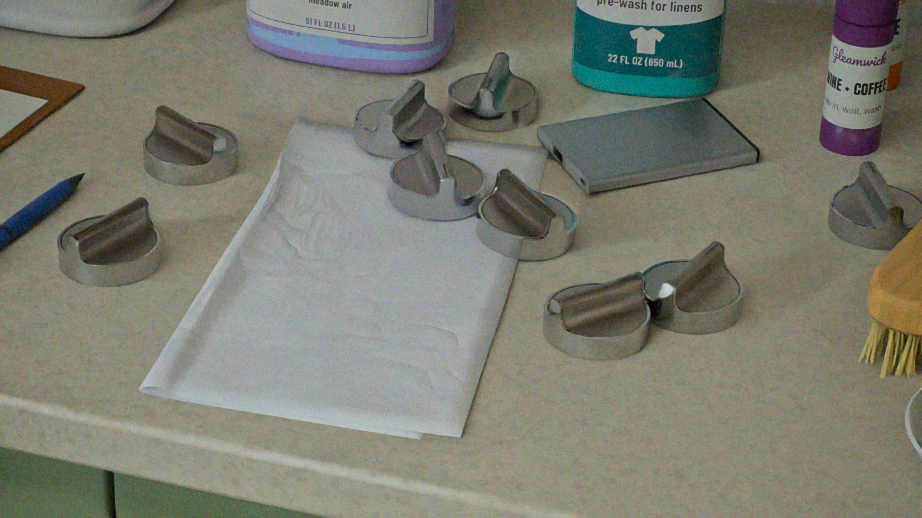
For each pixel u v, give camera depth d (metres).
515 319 1.171
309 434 1.077
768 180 1.309
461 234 1.240
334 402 1.097
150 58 1.422
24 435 1.102
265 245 1.221
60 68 1.406
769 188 1.300
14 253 1.212
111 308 1.168
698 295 1.171
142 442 1.082
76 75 1.398
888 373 1.134
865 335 1.168
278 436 1.075
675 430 1.089
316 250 1.221
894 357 1.143
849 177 1.315
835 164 1.328
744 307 1.188
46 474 1.137
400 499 1.051
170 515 1.126
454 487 1.045
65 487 1.138
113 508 1.143
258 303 1.172
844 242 1.250
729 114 1.380
